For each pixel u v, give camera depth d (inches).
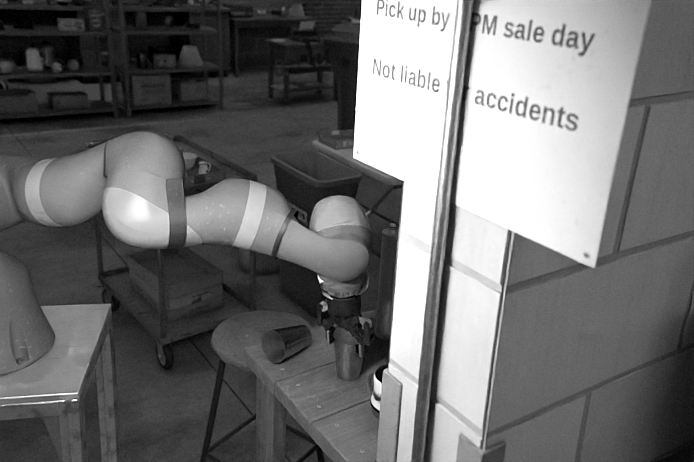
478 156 31.54
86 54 331.66
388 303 68.12
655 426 44.70
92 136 254.92
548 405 37.27
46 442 103.90
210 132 269.17
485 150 31.12
